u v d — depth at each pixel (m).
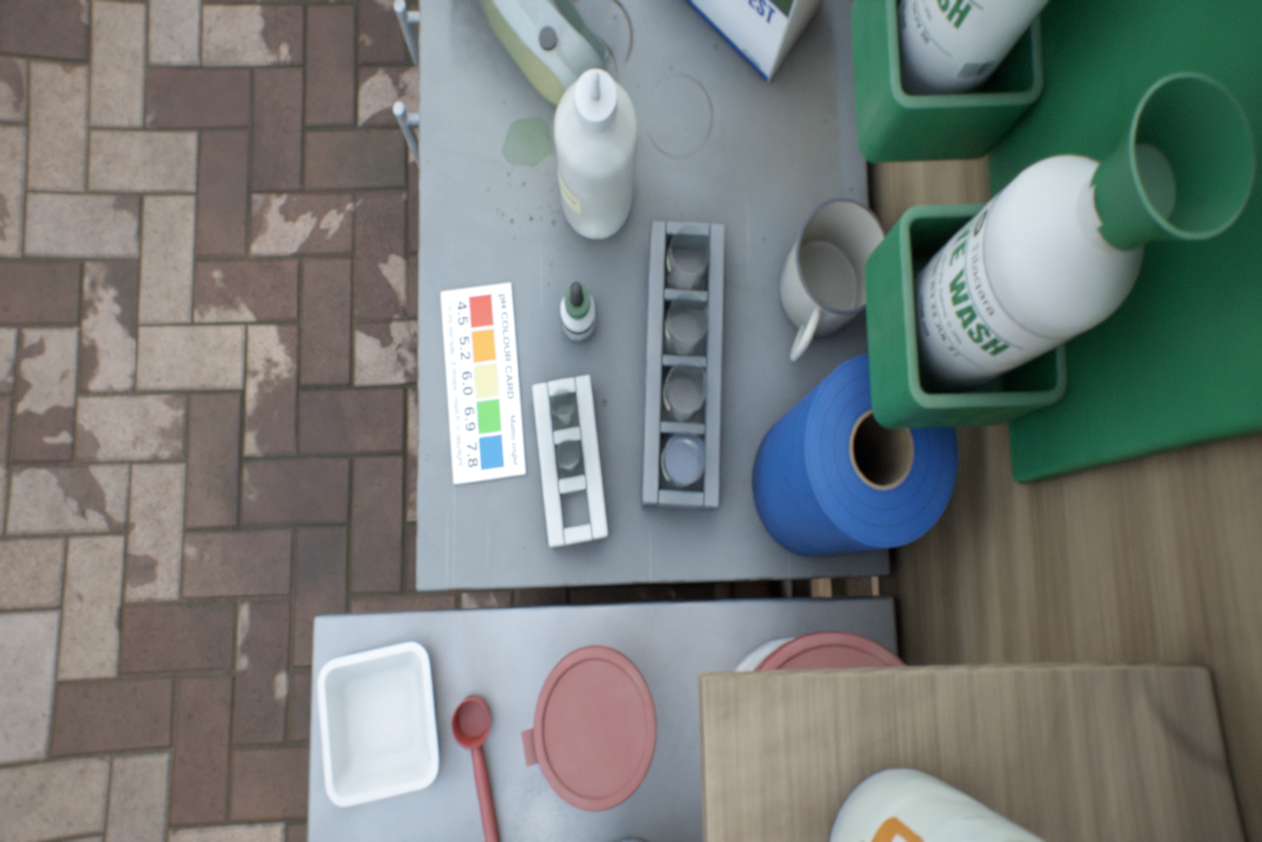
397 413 1.627
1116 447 0.426
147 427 1.619
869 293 0.529
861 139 0.541
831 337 0.782
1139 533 0.428
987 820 0.290
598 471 0.734
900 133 0.512
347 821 0.724
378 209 1.678
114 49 1.710
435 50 0.812
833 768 0.377
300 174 1.685
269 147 1.690
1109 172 0.336
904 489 0.564
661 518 0.759
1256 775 0.370
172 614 1.578
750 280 0.788
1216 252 0.363
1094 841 0.375
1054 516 0.504
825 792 0.376
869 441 0.638
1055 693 0.382
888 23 0.491
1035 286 0.376
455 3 0.818
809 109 0.809
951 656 0.655
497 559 0.753
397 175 1.686
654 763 0.733
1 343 1.635
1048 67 0.484
